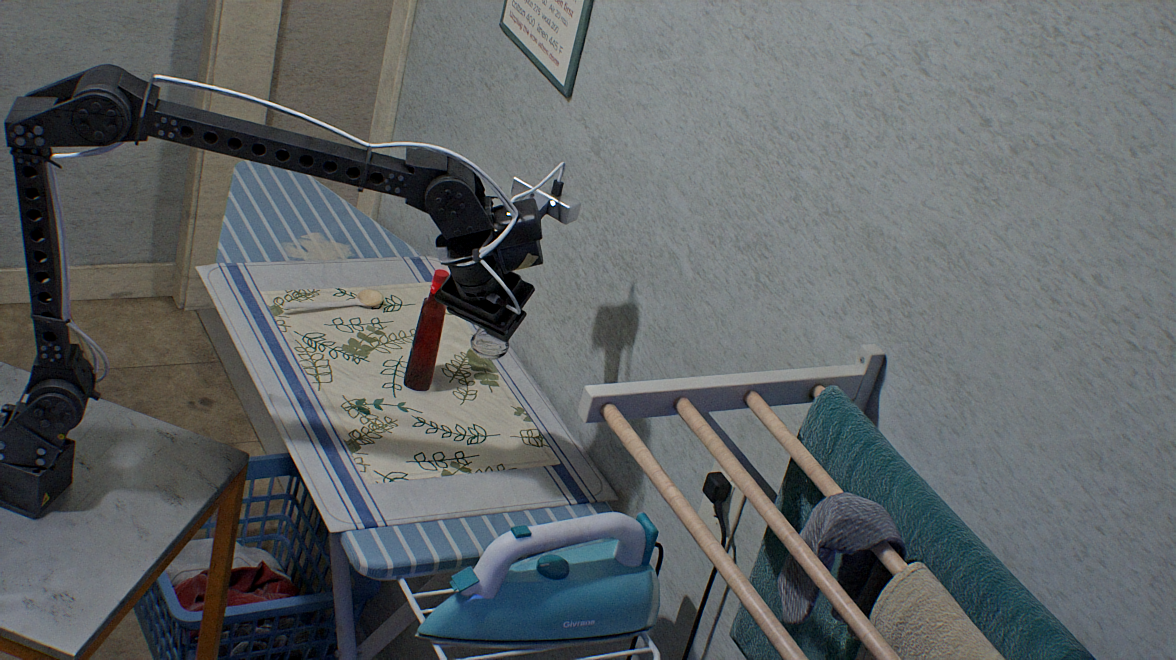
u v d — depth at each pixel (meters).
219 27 3.735
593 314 2.325
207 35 3.771
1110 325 1.505
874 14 1.769
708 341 2.077
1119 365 1.498
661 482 1.554
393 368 2.412
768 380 1.727
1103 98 1.499
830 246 1.854
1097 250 1.514
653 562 2.217
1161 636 1.471
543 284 2.450
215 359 3.942
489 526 2.159
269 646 2.963
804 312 1.902
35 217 1.988
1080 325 1.536
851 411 1.703
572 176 2.359
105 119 1.873
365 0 3.931
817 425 1.727
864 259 1.804
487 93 2.581
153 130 1.909
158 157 3.923
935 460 1.719
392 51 2.859
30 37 3.640
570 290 2.380
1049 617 1.482
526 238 1.996
